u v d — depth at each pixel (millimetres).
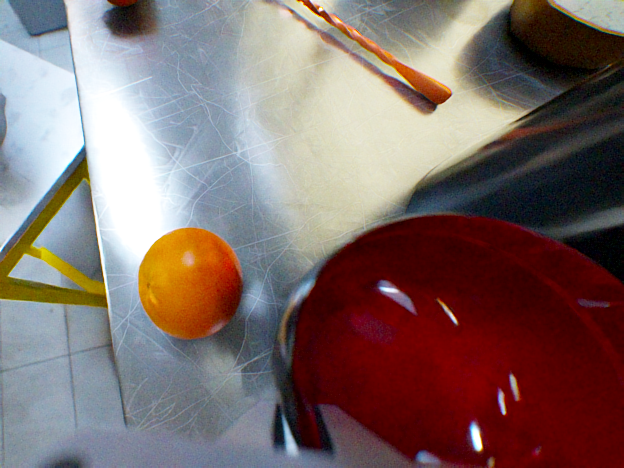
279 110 184
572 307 83
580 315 82
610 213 76
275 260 155
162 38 211
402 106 178
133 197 174
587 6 153
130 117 192
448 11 197
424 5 200
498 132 127
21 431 937
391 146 170
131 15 221
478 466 95
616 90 82
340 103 182
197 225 165
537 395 93
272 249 157
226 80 195
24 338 1027
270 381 138
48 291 474
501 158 110
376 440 62
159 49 208
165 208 170
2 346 1024
